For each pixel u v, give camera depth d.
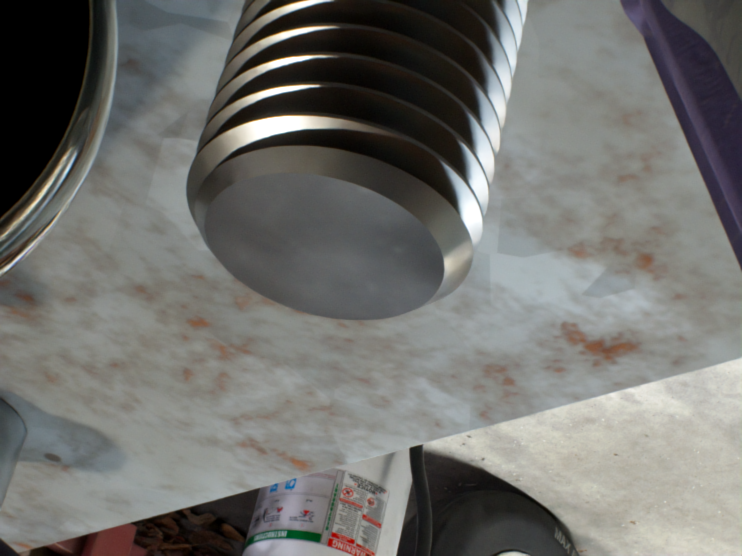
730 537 2.243
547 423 2.071
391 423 0.259
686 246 0.203
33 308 0.251
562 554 2.253
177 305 0.241
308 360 0.247
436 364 0.240
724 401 1.937
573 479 2.189
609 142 0.189
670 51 0.050
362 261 0.104
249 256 0.106
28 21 0.152
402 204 0.098
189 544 2.663
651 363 0.228
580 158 0.192
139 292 0.240
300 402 0.259
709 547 2.283
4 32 0.157
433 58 0.101
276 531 1.796
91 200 0.221
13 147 0.151
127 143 0.208
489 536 2.148
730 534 2.235
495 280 0.218
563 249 0.209
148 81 0.196
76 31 0.143
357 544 1.790
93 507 0.314
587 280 0.214
